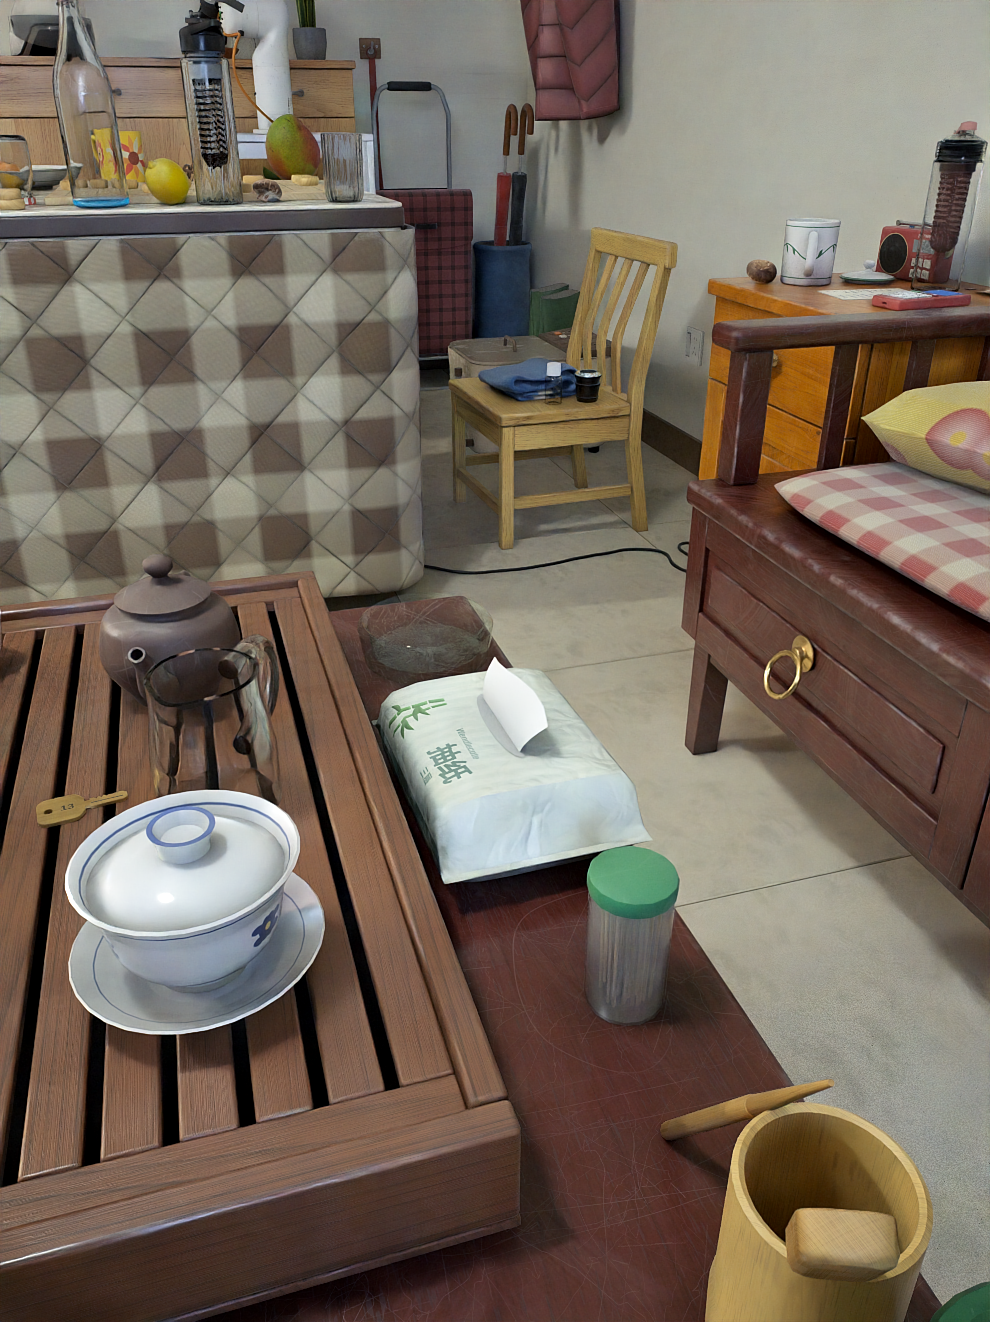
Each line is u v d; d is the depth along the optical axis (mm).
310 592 811
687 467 2744
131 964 414
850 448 1455
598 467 2770
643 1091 469
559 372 2141
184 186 1598
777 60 2131
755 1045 492
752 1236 315
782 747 1531
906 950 1156
